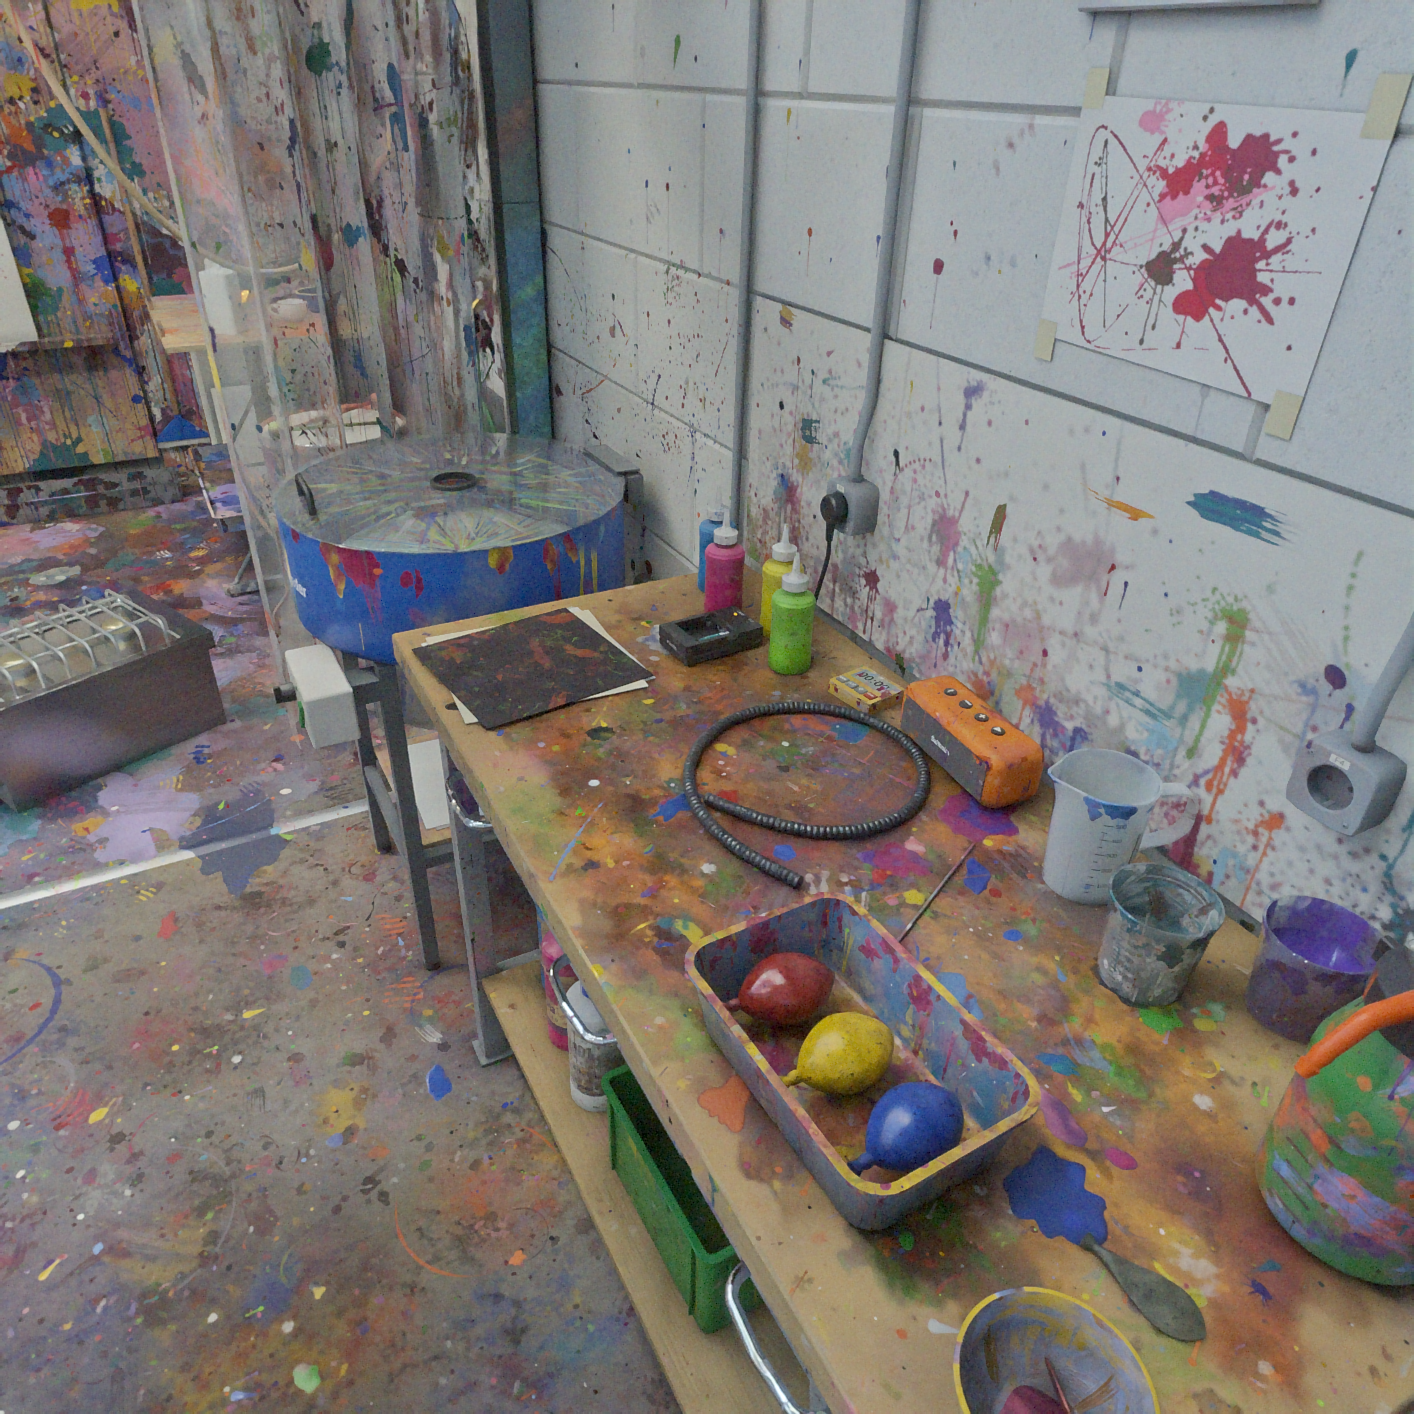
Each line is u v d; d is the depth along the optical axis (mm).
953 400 1186
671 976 923
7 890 2230
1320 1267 709
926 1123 728
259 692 2947
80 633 2692
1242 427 889
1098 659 1084
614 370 2009
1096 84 934
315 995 1999
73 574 3587
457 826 1593
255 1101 1793
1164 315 928
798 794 1159
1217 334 887
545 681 1348
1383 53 730
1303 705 892
